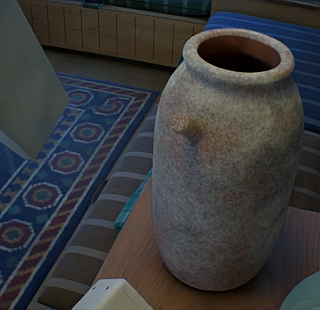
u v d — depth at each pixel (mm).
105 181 1400
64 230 1688
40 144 133
